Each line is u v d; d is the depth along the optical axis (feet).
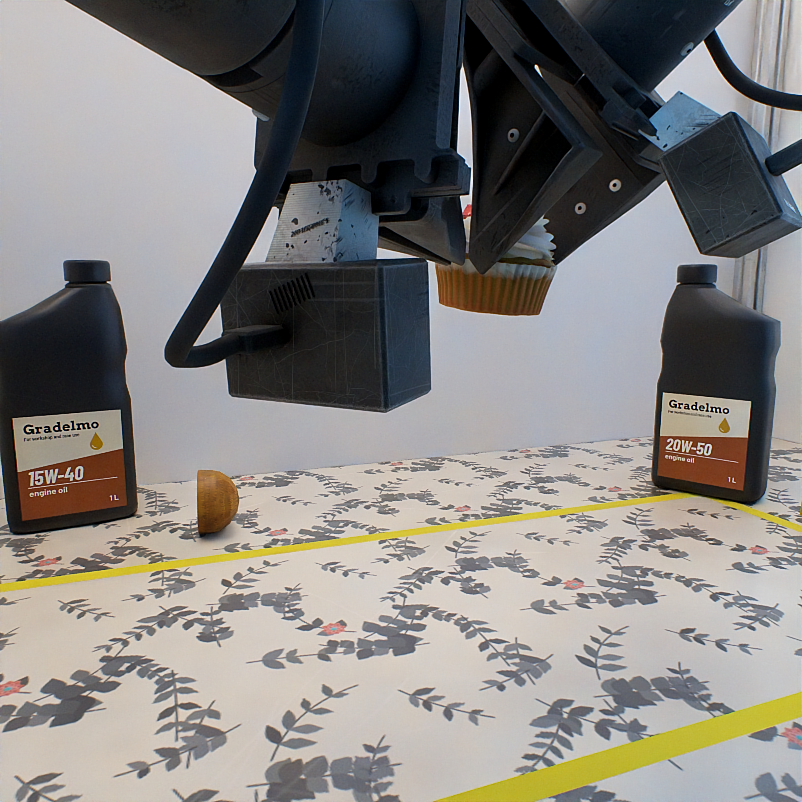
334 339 0.690
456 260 0.997
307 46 0.481
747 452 2.168
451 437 2.816
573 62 0.971
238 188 2.355
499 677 1.221
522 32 0.949
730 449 2.191
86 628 1.394
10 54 2.057
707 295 2.210
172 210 2.290
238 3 0.516
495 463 2.704
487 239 1.058
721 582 1.616
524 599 1.526
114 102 2.177
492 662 1.270
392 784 0.958
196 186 2.305
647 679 1.216
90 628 1.394
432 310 2.693
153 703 1.143
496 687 1.190
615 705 1.140
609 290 2.983
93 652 1.302
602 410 3.074
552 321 2.903
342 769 0.988
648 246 3.020
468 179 0.723
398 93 0.702
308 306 0.696
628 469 2.618
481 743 1.044
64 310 1.887
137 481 2.391
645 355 3.112
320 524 2.006
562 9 0.941
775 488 2.373
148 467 2.397
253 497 2.262
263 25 0.544
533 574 1.659
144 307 2.308
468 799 0.929
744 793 0.942
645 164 1.053
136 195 2.243
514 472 2.573
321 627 1.399
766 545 1.848
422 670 1.243
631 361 3.089
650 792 0.944
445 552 1.796
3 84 2.062
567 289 2.904
